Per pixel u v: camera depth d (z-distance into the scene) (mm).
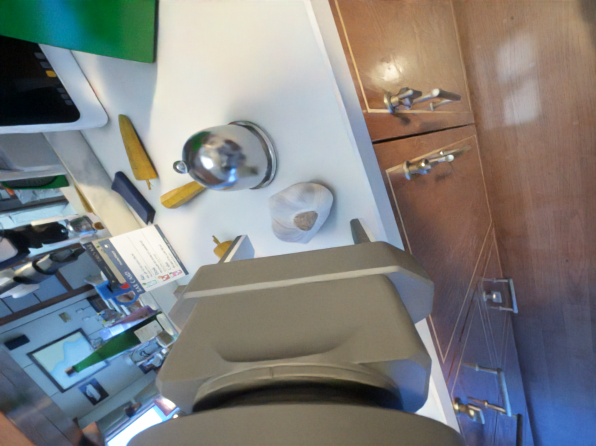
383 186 230
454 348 414
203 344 85
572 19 653
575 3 639
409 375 74
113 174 548
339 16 239
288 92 211
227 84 245
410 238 318
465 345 465
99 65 368
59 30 226
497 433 608
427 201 380
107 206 564
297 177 249
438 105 433
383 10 320
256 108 239
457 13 768
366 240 143
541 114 765
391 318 81
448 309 409
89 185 544
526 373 1191
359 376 67
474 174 691
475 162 720
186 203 413
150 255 526
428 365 73
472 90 830
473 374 489
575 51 674
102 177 562
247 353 77
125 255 503
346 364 68
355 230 162
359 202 222
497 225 972
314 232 238
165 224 509
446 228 442
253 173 240
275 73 210
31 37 221
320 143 217
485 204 785
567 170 789
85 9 222
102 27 238
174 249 547
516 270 1008
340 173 219
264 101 230
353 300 91
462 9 758
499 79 782
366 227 162
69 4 215
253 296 103
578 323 969
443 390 299
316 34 178
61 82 387
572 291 931
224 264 125
